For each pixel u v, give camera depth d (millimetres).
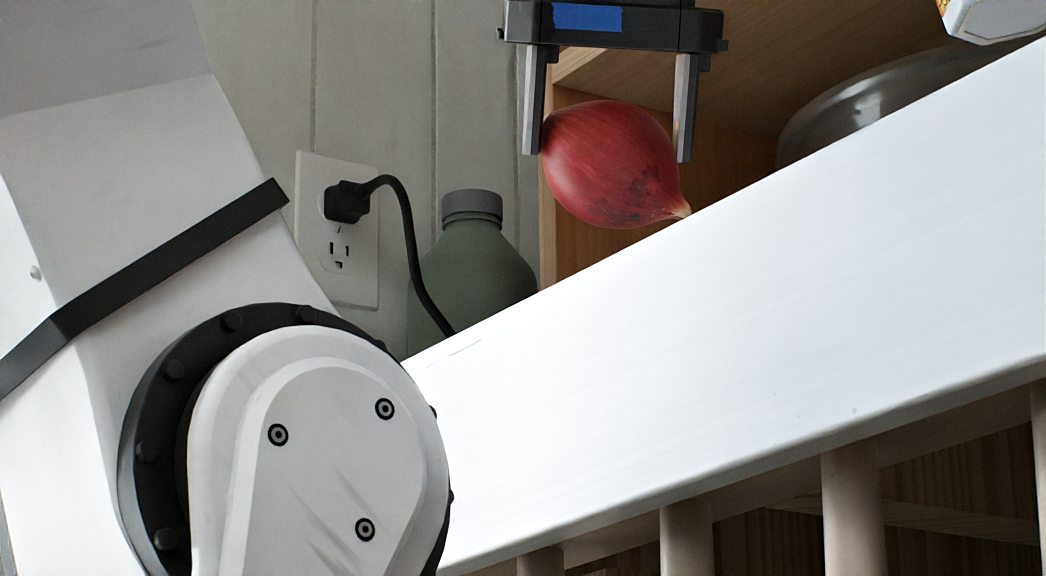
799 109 1569
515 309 1041
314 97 1640
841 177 853
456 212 1592
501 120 1726
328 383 856
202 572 817
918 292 805
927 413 810
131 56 894
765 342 876
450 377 1082
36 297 865
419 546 871
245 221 907
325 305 922
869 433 836
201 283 891
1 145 857
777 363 868
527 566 1048
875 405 815
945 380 786
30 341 869
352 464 853
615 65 1495
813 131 1608
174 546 833
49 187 864
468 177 1694
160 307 877
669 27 1214
